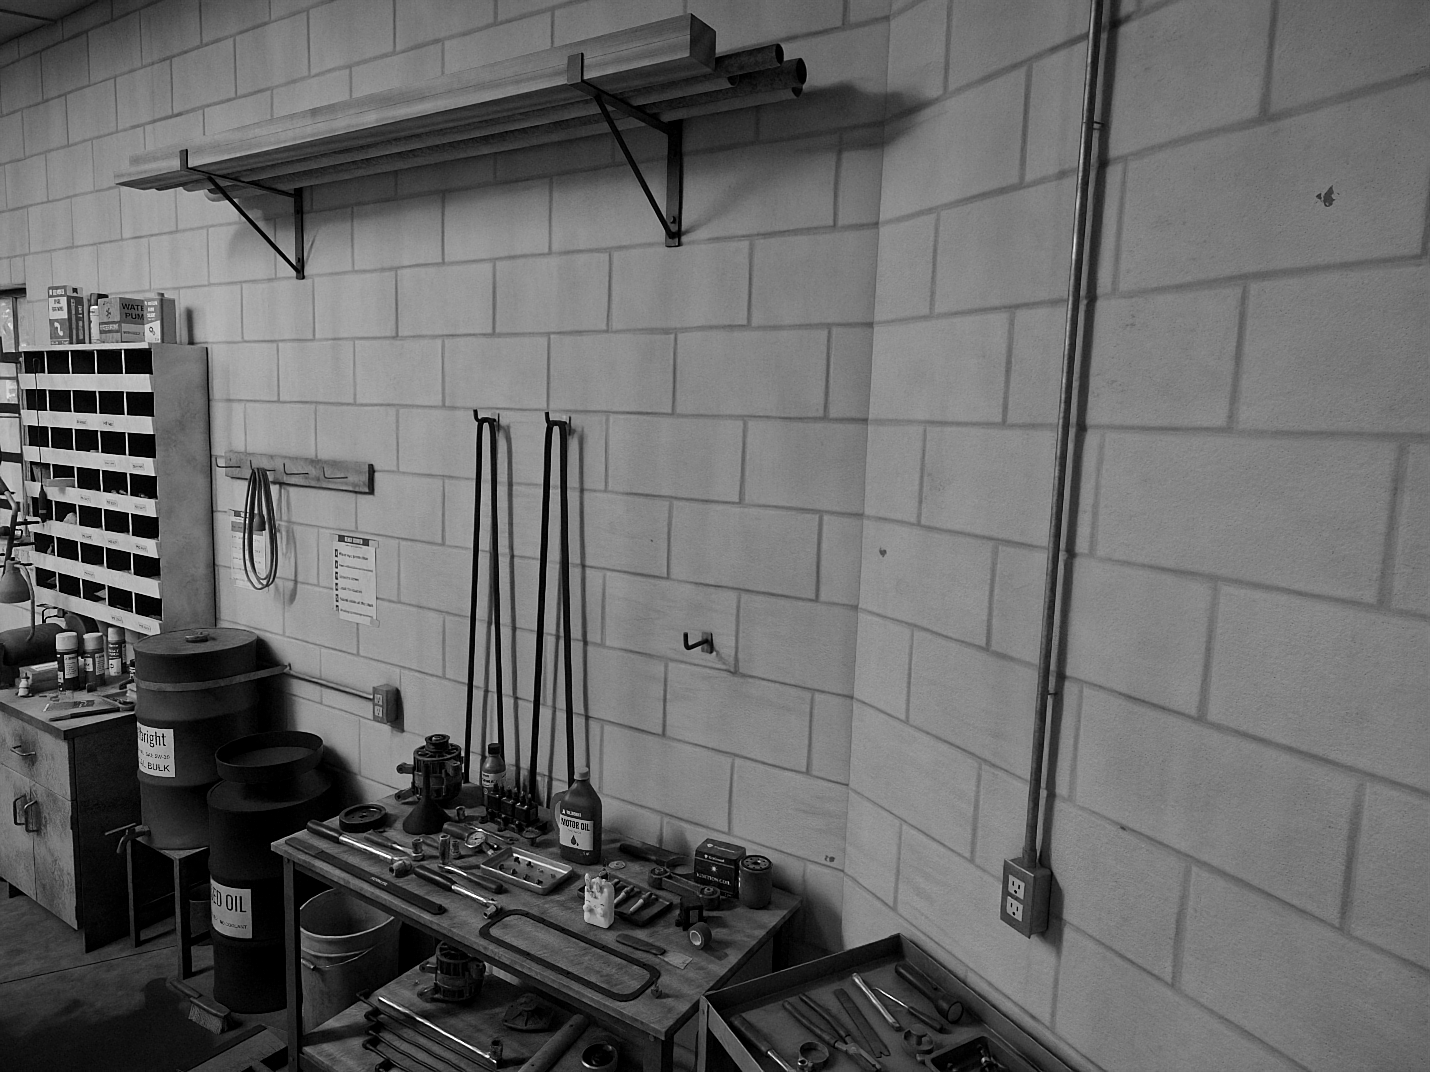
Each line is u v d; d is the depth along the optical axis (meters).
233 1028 2.697
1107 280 1.369
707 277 2.078
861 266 1.875
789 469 2.004
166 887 3.246
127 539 3.225
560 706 2.436
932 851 1.751
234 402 3.157
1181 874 1.287
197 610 3.270
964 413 1.643
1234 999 1.223
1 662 3.267
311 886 2.821
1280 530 1.152
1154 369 1.303
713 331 2.082
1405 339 1.024
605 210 2.219
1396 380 1.034
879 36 1.815
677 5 2.061
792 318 1.970
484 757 2.619
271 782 2.756
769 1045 1.502
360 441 2.799
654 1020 1.610
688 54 1.647
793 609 2.027
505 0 2.337
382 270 2.684
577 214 2.267
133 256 3.438
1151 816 1.326
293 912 2.220
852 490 1.927
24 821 3.169
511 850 2.189
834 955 1.727
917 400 1.754
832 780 2.011
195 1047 2.613
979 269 1.601
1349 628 1.083
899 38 1.774
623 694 2.314
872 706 1.908
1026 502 1.520
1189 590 1.265
